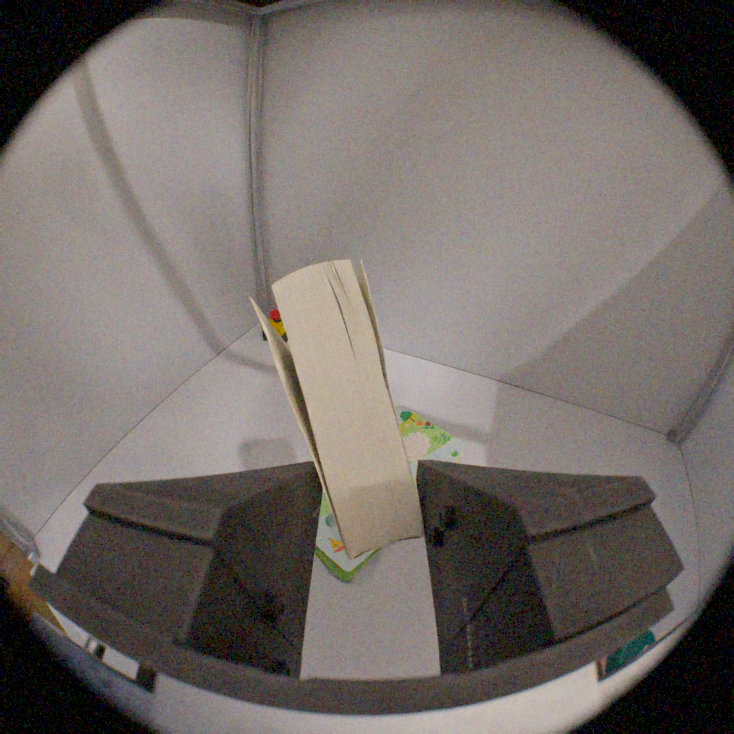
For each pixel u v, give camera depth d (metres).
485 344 0.737
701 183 0.260
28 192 0.222
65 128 0.223
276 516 0.059
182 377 0.719
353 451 0.108
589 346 0.613
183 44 0.311
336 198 0.679
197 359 0.755
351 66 0.465
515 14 0.250
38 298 0.319
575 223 0.491
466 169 0.531
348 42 0.424
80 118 0.239
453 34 0.345
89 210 0.360
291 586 0.063
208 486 0.051
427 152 0.541
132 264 0.496
